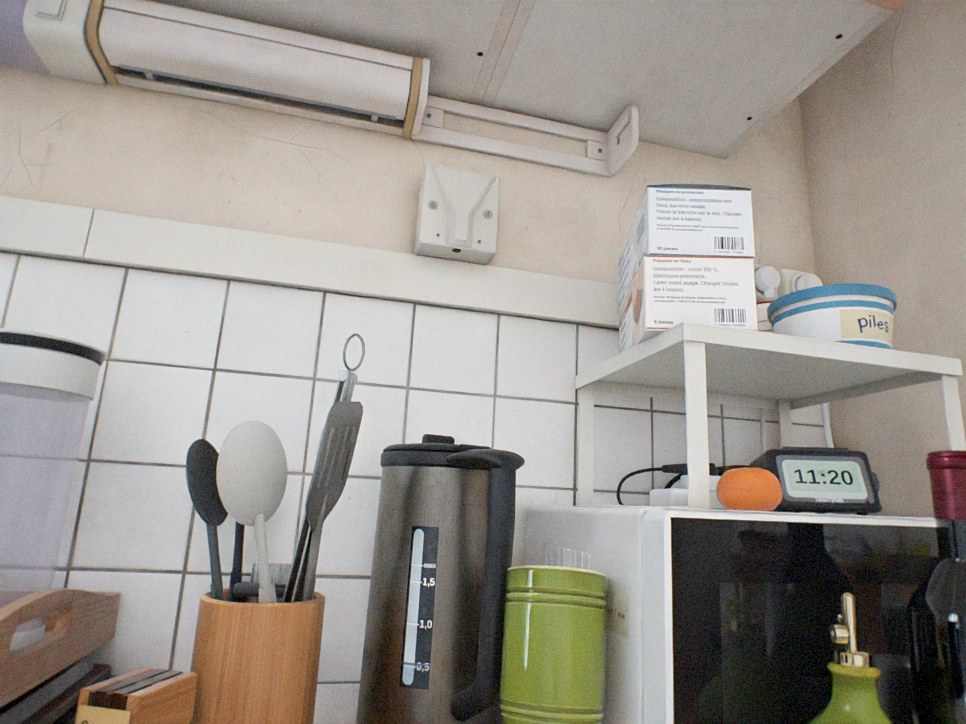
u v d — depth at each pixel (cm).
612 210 88.2
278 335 71.1
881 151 85.4
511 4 68.1
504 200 83.8
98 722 37.6
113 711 37.6
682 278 58.0
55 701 47.2
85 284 66.7
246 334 70.1
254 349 70.0
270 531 66.3
